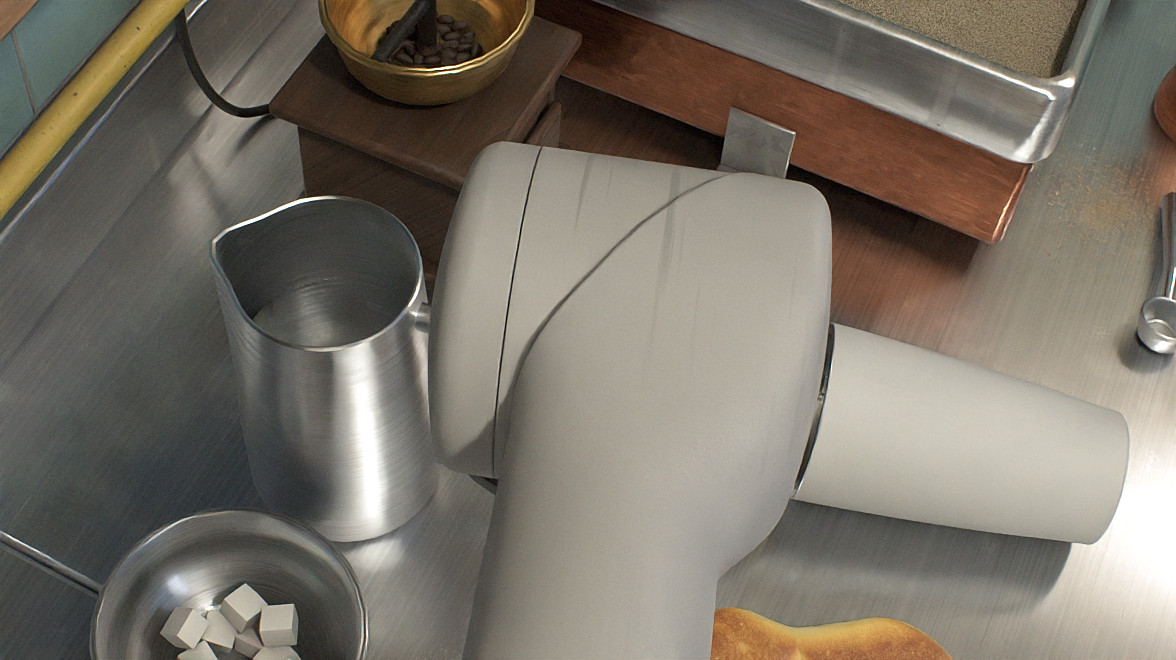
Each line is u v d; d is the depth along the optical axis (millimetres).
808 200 307
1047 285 945
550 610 254
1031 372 909
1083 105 1029
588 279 292
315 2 1045
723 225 298
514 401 295
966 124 861
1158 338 904
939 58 835
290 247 772
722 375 286
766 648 751
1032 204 979
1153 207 984
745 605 821
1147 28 1074
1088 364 914
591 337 288
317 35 1028
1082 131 1016
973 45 860
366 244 776
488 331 295
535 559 263
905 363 804
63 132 800
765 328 290
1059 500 796
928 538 847
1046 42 863
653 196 304
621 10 915
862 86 875
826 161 942
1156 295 945
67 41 848
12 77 813
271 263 772
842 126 915
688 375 285
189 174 960
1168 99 1009
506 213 299
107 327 896
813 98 909
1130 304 940
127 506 834
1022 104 832
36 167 788
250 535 786
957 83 842
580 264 295
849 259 948
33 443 852
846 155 931
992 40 863
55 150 797
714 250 295
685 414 282
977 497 797
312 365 710
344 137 846
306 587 790
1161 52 1062
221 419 867
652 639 253
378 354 717
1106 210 980
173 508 835
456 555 829
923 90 857
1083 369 912
